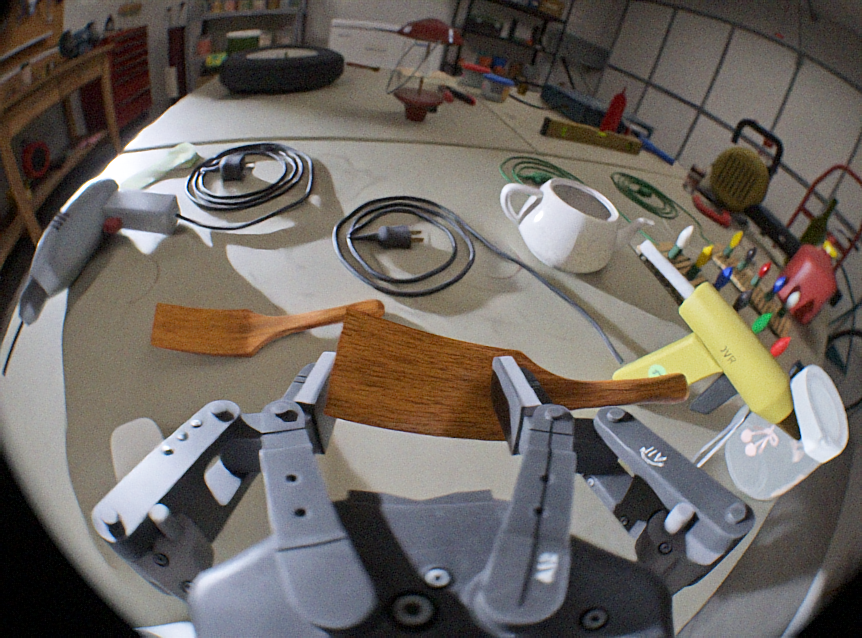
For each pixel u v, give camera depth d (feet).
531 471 0.167
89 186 0.530
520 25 10.505
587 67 12.638
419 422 0.324
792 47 4.286
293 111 1.868
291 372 0.636
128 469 0.226
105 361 0.387
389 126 1.962
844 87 3.120
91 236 0.521
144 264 0.666
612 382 0.449
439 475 0.545
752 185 2.313
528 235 1.150
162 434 0.367
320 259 0.946
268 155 1.344
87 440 0.204
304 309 0.787
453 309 0.934
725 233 2.200
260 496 0.384
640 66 9.947
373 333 0.351
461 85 3.601
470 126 2.331
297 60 2.029
